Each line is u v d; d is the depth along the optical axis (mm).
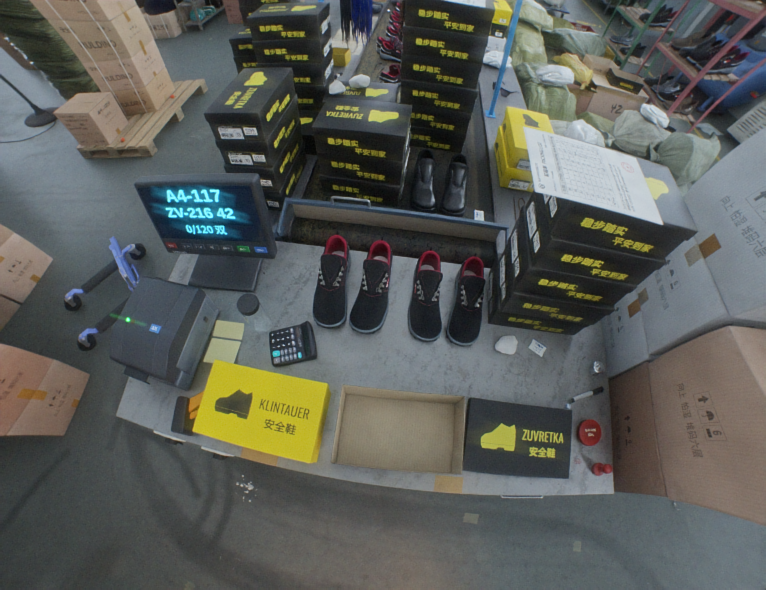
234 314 1098
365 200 1231
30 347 1787
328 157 1248
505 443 869
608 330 1155
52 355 1767
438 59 1198
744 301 593
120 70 2475
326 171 1318
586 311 886
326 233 1337
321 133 1139
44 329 1857
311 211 1322
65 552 1270
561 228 652
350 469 867
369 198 1394
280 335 1048
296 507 1447
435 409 953
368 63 2087
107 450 1509
